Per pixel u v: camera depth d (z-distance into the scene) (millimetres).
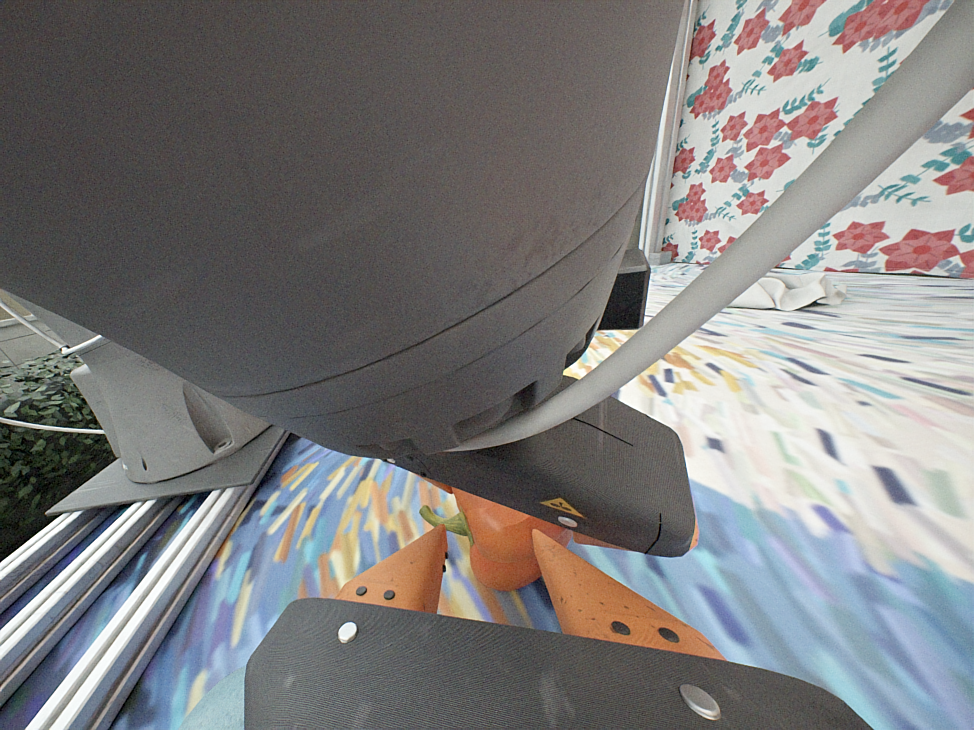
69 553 301
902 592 142
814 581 153
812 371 294
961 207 386
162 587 209
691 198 731
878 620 136
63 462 1635
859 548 161
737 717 52
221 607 213
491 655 68
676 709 54
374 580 110
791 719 51
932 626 130
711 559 171
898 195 427
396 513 253
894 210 433
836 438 223
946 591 139
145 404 314
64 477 1651
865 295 407
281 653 74
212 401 341
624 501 77
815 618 141
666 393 315
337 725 56
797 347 335
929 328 313
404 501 263
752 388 292
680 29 636
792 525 178
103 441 1989
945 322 316
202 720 119
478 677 63
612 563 181
